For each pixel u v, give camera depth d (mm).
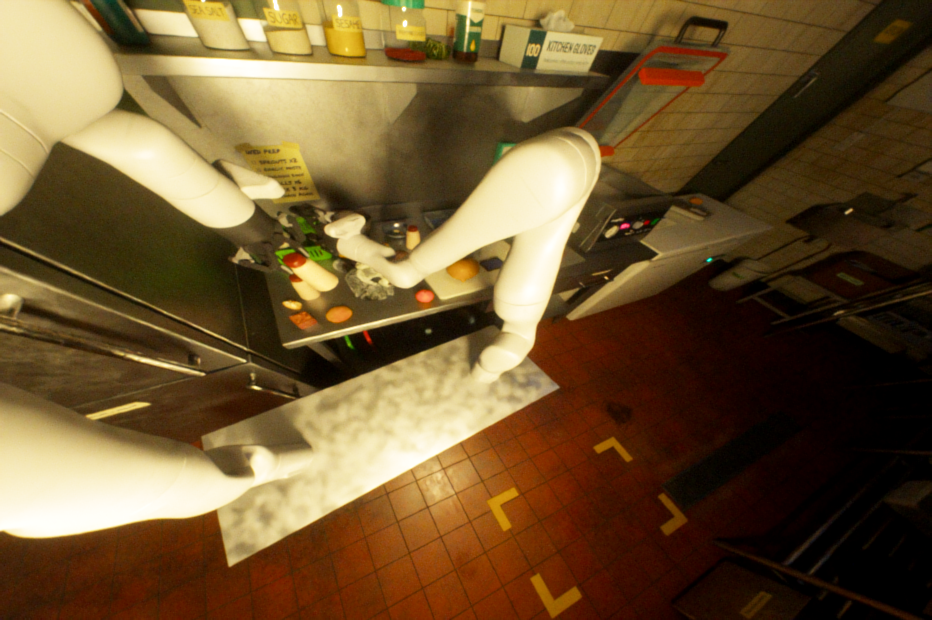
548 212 223
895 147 1537
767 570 1116
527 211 228
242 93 610
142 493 199
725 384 1691
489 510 1163
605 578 1055
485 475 1248
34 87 137
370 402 738
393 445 674
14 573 928
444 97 763
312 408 714
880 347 1896
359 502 1141
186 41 477
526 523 1145
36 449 124
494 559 1062
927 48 1318
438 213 1106
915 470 1222
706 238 1267
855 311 1559
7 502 117
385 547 1056
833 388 1746
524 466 1287
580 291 1656
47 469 130
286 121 686
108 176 465
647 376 1678
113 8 380
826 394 1711
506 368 604
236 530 546
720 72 1018
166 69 411
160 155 214
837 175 1741
